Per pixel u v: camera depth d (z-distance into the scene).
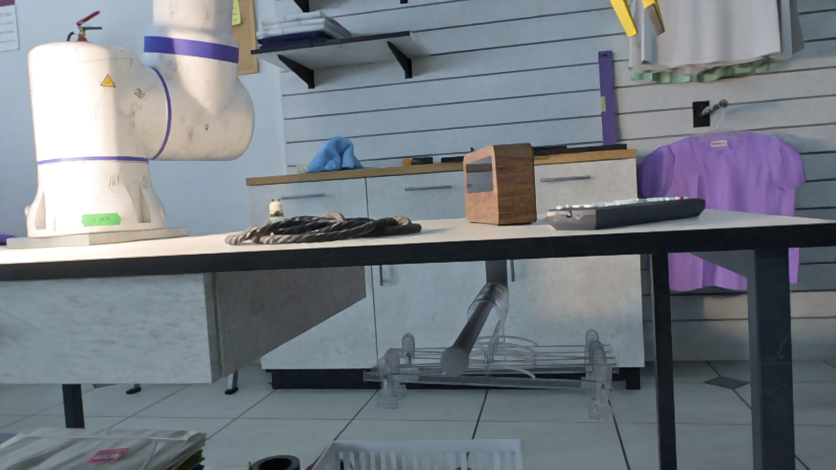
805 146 2.280
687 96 2.352
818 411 1.820
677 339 2.414
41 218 0.934
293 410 2.127
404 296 2.204
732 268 0.568
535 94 2.467
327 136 2.655
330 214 0.757
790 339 0.494
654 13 0.650
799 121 2.279
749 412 1.847
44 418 2.211
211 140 1.097
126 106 0.965
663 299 1.006
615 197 2.036
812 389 2.012
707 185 2.143
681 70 2.200
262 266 0.553
